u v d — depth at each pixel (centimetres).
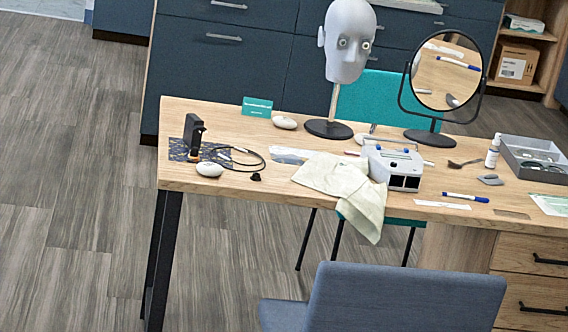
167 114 291.0
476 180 285.0
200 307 341.8
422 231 435.4
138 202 411.8
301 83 461.2
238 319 338.9
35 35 609.0
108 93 532.6
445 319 215.1
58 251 361.0
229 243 391.4
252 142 281.7
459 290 211.7
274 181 257.7
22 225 374.8
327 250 401.0
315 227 419.6
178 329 326.3
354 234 420.0
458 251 293.4
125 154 457.5
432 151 301.9
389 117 358.6
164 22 444.1
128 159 452.6
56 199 400.8
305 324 212.4
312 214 368.6
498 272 268.6
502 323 274.8
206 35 444.2
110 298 336.9
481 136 577.7
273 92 461.5
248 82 458.4
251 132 289.3
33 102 499.7
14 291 330.2
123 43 626.5
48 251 359.6
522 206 272.3
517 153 310.5
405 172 265.0
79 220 387.0
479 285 211.9
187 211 412.0
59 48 592.7
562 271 270.5
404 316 213.2
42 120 478.9
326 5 448.7
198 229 398.1
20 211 385.3
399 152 278.8
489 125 600.8
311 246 401.9
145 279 321.7
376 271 207.4
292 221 421.2
